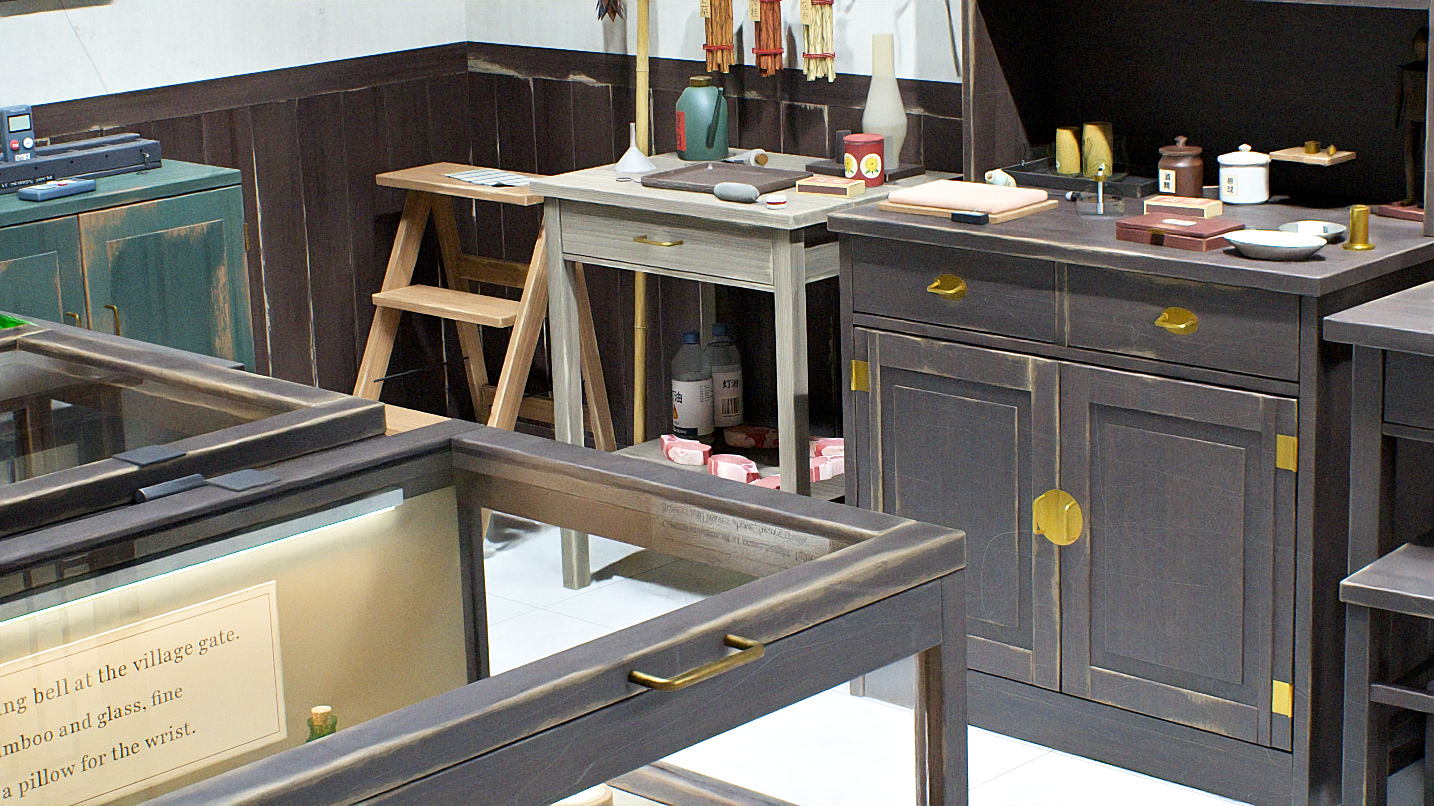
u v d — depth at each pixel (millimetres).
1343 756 3905
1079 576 4421
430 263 6089
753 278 4952
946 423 4550
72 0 5338
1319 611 4157
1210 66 4742
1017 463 4467
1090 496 4380
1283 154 4485
